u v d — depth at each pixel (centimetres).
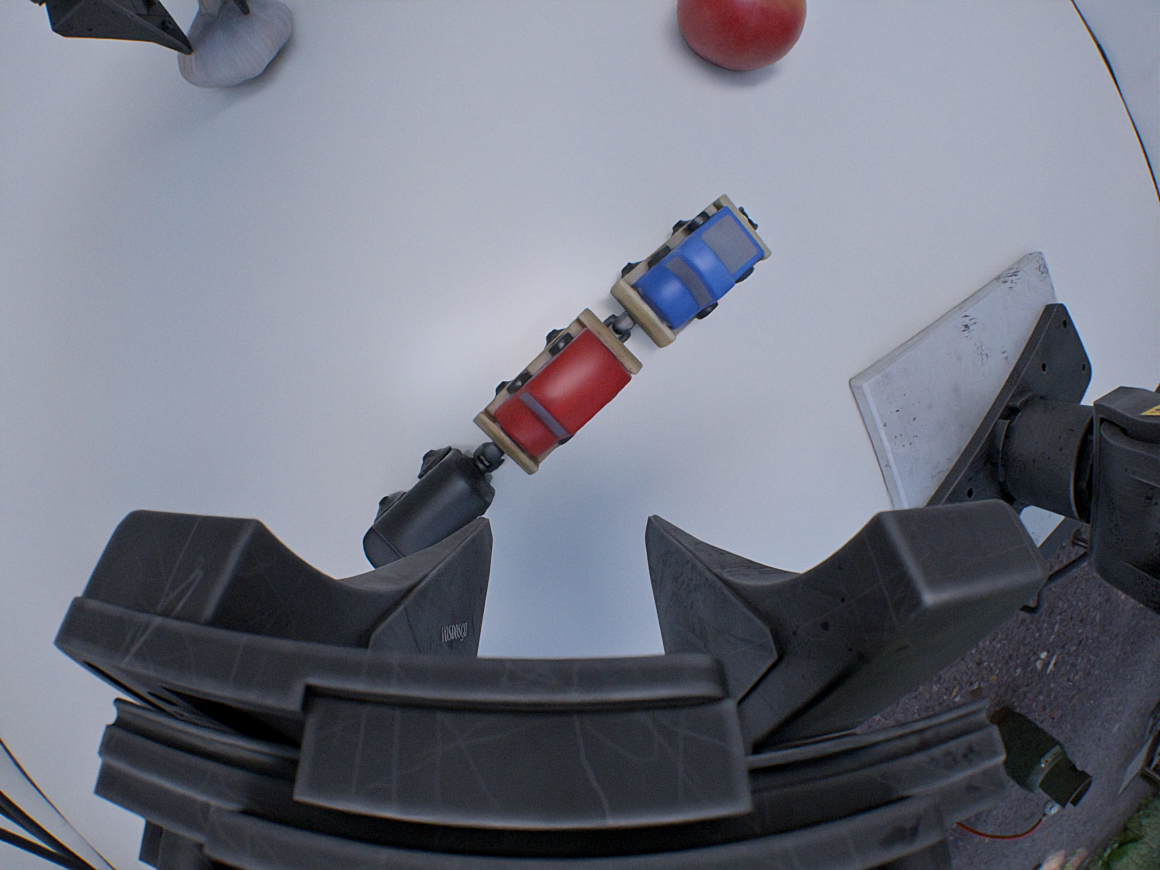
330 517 22.0
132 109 17.4
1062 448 18.0
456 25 19.3
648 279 18.5
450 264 21.1
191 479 20.9
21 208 16.8
